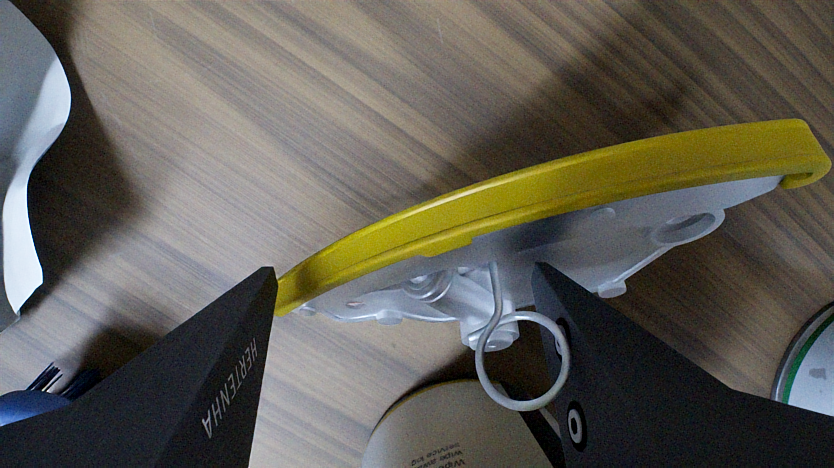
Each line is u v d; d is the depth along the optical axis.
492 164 0.158
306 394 0.168
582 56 0.153
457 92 0.153
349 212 0.157
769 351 0.179
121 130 0.147
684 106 0.159
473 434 0.126
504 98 0.154
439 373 0.170
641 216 0.073
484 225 0.071
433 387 0.163
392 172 0.156
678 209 0.072
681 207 0.071
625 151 0.067
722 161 0.062
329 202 0.156
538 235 0.077
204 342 0.067
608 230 0.077
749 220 0.168
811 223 0.170
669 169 0.064
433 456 0.121
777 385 0.179
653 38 0.154
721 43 0.155
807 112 0.162
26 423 0.051
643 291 0.170
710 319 0.174
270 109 0.150
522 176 0.072
